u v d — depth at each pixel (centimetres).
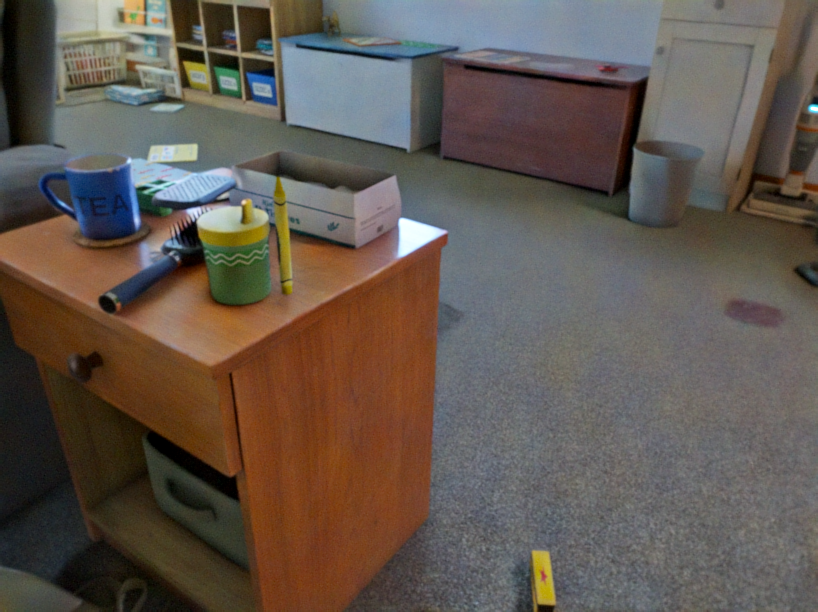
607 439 144.8
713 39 246.1
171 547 106.9
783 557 117.8
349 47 330.7
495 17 330.1
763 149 284.2
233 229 70.5
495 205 271.8
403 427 104.7
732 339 183.0
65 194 106.6
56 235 90.9
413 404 105.2
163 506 111.7
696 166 242.2
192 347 67.1
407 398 102.9
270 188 92.9
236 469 74.2
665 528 123.0
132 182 88.2
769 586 112.3
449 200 275.8
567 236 244.8
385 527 110.1
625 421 150.4
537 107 288.0
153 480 109.5
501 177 304.4
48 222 94.9
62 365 89.0
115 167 84.8
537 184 296.8
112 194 85.6
